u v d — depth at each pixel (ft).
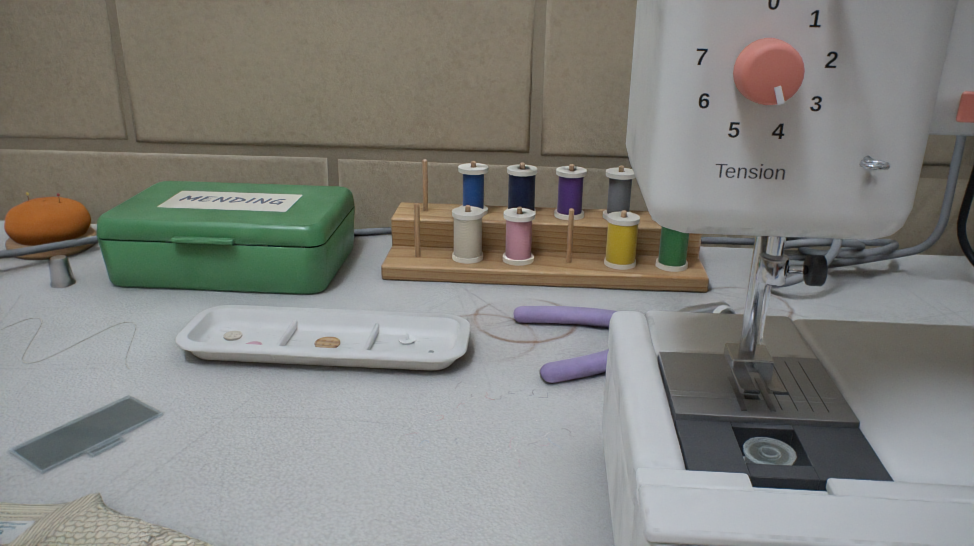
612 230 2.181
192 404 1.607
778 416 1.076
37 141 2.662
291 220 2.089
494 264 2.228
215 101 2.560
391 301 2.094
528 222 2.193
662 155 0.884
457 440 1.501
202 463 1.423
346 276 2.251
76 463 1.418
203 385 1.677
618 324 1.343
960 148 2.120
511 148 2.547
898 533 0.859
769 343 1.280
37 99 2.604
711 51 0.824
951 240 2.557
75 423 1.537
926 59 0.815
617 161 2.544
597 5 2.369
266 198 2.268
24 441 1.479
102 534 1.196
